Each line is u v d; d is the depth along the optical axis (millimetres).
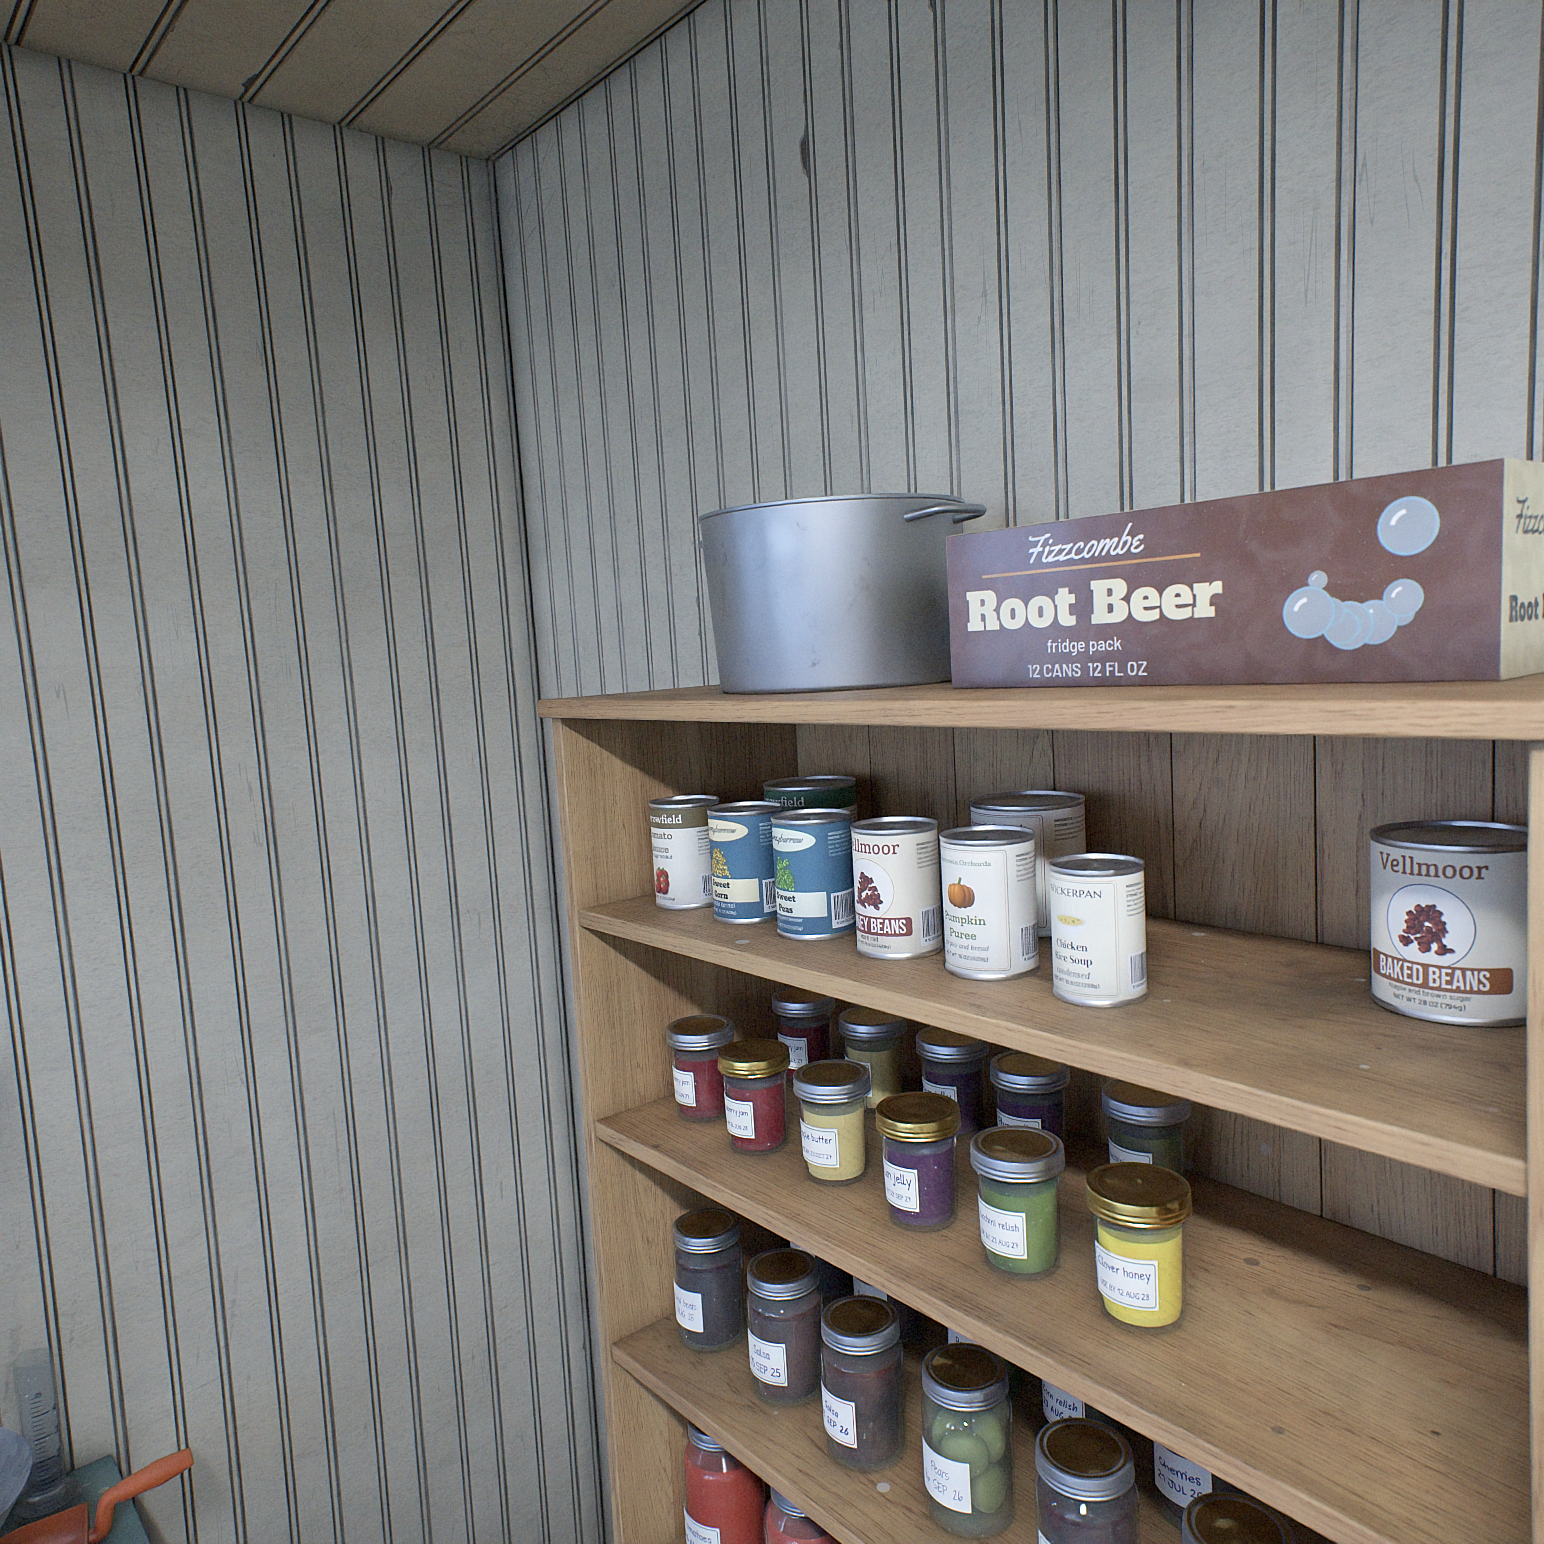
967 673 971
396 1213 1900
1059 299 1145
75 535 1572
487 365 1926
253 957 1739
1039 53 1132
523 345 1918
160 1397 1693
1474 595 692
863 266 1333
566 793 1280
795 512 1041
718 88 1484
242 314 1689
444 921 1924
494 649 1956
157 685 1641
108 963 1621
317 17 1476
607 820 1315
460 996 1949
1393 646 727
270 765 1740
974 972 948
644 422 1689
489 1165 1998
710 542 1116
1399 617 723
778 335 1453
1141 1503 1068
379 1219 1881
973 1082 1215
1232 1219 1031
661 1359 1317
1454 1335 858
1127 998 864
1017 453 1202
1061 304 1146
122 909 1628
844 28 1315
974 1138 984
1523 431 865
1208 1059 753
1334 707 624
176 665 1655
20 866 1551
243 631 1711
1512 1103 666
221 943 1710
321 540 1771
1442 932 786
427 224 1853
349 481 1793
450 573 1902
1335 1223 1017
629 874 1337
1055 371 1161
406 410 1844
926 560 1071
